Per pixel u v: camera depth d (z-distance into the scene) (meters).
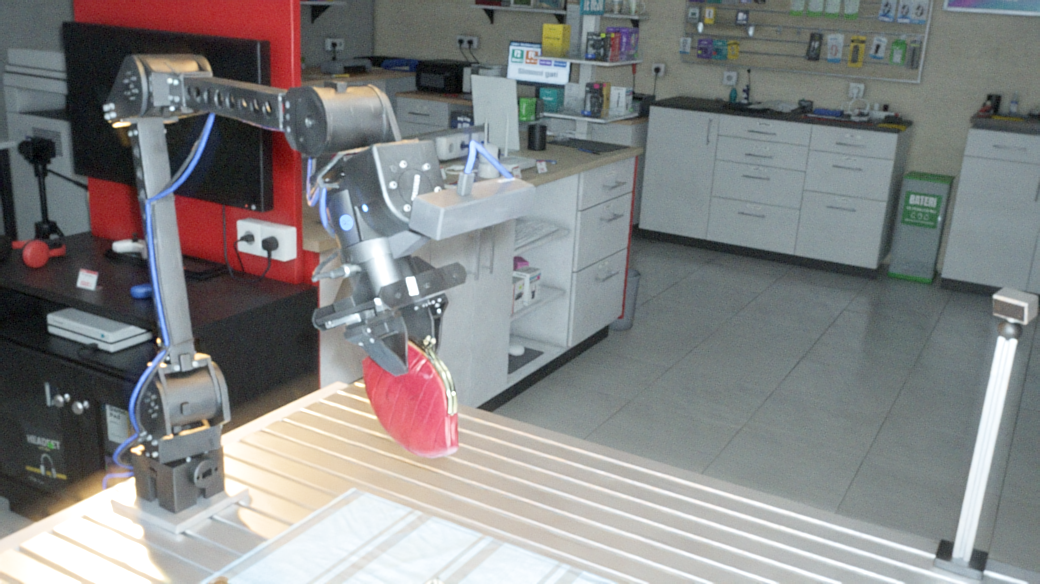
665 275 5.762
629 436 3.669
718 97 6.560
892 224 6.094
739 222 6.174
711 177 6.193
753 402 4.039
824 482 3.403
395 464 1.481
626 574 1.235
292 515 1.327
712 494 1.444
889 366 4.520
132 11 2.687
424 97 6.940
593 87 4.649
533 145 4.183
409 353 0.870
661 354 4.511
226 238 2.717
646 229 6.564
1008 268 5.557
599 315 4.433
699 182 6.239
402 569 1.218
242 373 2.442
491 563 1.241
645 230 6.569
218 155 2.553
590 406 3.914
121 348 2.660
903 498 3.322
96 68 2.700
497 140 4.198
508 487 1.432
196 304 2.437
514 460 1.513
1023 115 5.541
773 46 6.289
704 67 6.558
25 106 5.104
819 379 4.319
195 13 2.577
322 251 2.656
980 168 5.506
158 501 1.305
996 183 5.484
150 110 1.128
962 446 3.741
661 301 5.277
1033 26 5.584
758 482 3.377
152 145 1.223
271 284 2.623
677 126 6.223
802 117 5.864
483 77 4.095
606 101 4.727
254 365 2.475
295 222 2.582
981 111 5.440
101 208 2.943
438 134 3.782
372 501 1.371
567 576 1.223
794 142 5.892
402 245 0.839
